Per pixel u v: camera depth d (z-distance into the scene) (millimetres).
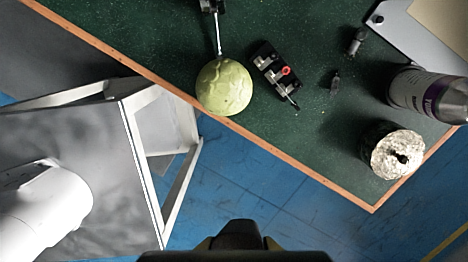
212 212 1528
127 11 437
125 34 450
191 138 1191
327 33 446
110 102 492
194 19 440
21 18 1149
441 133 510
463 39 440
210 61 426
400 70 438
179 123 1165
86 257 637
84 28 448
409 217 1523
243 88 411
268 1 429
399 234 1571
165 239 653
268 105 494
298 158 535
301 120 504
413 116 498
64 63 1219
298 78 474
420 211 1507
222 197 1489
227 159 1398
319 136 516
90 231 607
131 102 542
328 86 479
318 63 464
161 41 454
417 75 400
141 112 1044
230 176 1437
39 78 1247
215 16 413
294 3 429
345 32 445
